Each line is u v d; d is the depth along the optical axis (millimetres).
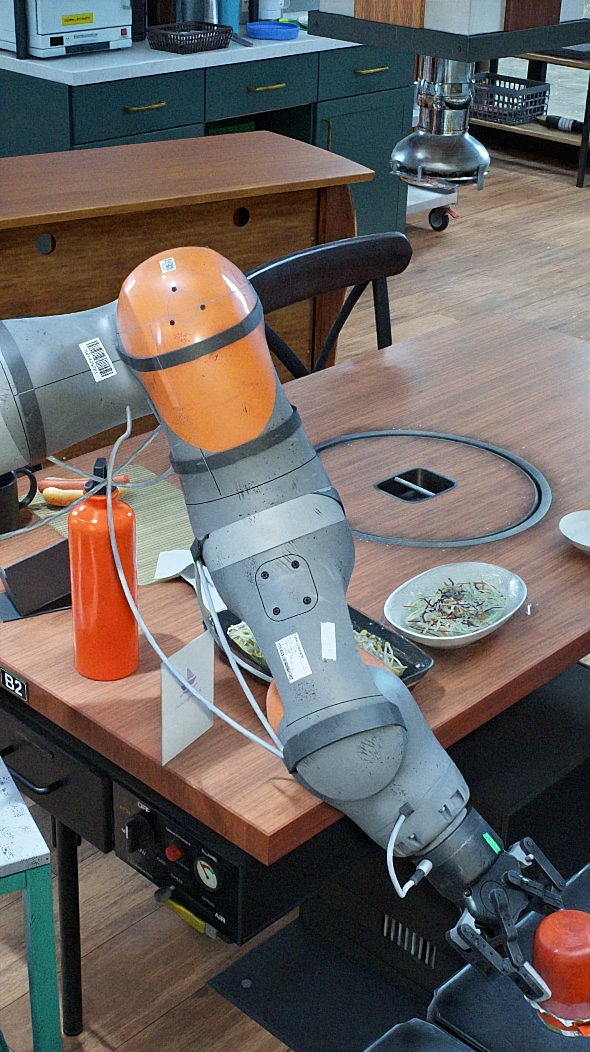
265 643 1260
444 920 2102
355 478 2157
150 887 2430
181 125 4529
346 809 1296
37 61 4285
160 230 3586
